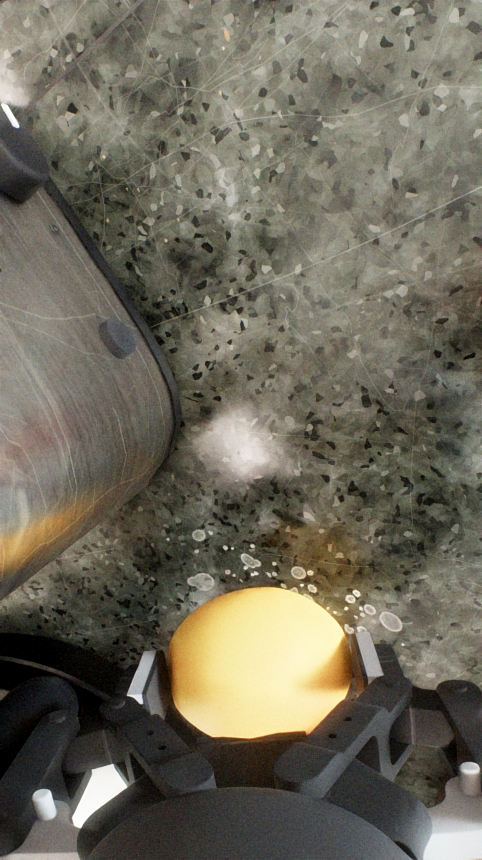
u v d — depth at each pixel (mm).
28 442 163
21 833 171
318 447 248
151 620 310
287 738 190
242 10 192
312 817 126
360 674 225
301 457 252
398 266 212
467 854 158
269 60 196
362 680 219
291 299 226
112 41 205
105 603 313
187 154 214
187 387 251
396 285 215
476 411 226
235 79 200
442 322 216
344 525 260
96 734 214
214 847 117
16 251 187
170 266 232
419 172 199
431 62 186
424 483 243
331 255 216
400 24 184
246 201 215
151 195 222
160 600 303
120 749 218
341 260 216
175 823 126
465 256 206
